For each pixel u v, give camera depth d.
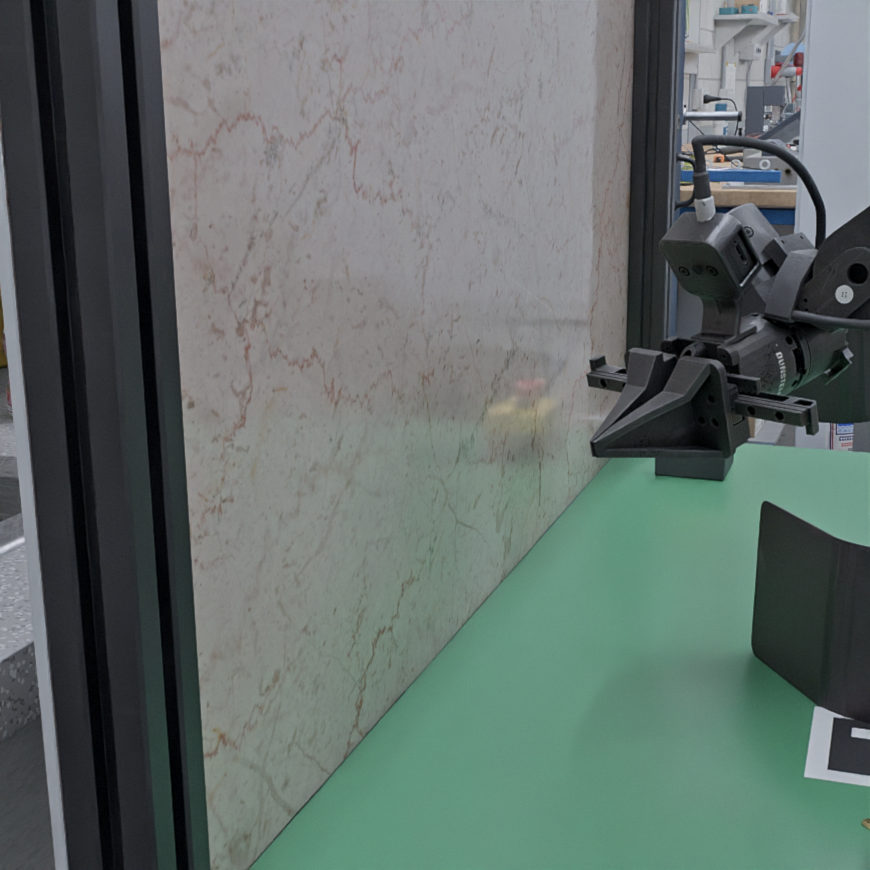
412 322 0.813
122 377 0.450
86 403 0.466
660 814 0.701
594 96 1.200
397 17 0.754
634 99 1.348
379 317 0.763
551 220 1.095
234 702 0.630
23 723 0.625
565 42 1.094
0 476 0.899
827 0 1.772
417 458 0.840
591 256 1.236
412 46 0.779
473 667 0.883
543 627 0.948
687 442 0.797
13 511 0.898
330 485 0.716
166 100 0.535
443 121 0.838
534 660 0.893
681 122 2.524
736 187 3.538
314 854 0.668
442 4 0.820
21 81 0.434
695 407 0.790
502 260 0.977
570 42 1.109
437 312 0.854
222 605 0.612
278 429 0.652
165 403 0.477
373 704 0.800
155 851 0.495
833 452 1.393
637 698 0.835
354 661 0.767
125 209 0.444
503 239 0.975
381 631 0.804
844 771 0.742
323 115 0.673
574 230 1.169
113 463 0.458
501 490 1.019
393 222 0.772
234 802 0.638
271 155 0.623
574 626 0.949
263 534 0.645
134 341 0.455
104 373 0.450
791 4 8.454
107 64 0.428
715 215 0.782
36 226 0.445
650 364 0.798
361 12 0.707
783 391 0.826
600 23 1.201
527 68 0.999
